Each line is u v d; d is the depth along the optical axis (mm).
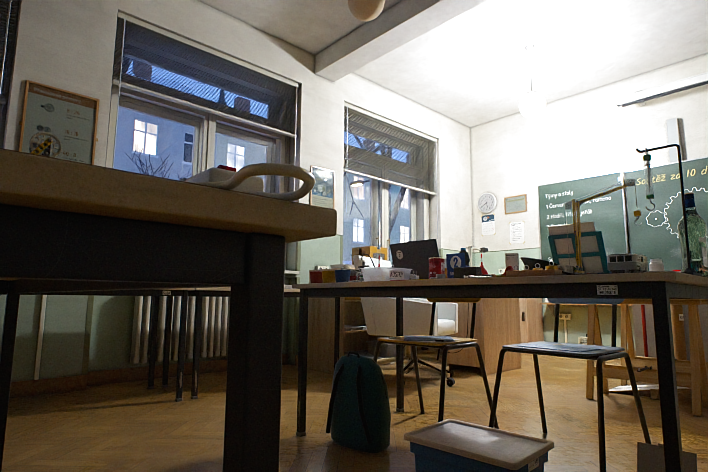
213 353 3896
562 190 5676
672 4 4060
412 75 5385
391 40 4273
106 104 3460
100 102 3432
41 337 3033
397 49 4827
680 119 4976
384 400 1956
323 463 1788
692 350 2673
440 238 6227
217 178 384
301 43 4728
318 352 4100
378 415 1925
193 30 4005
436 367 3739
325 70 4845
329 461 1811
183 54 3993
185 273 311
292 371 4037
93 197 245
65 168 237
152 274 296
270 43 4563
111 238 281
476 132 6907
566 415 2566
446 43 4707
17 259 248
